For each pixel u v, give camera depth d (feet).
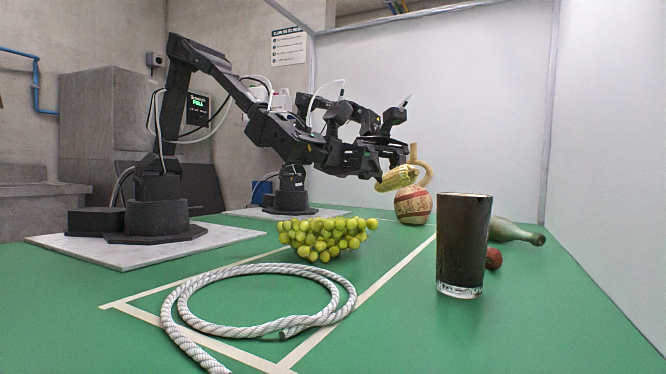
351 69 5.055
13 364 0.898
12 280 1.508
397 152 2.610
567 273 1.959
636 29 1.470
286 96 6.910
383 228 3.257
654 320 1.138
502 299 1.507
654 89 1.255
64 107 6.908
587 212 2.063
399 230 3.180
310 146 1.894
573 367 0.986
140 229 2.243
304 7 7.219
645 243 1.244
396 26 4.702
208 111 8.313
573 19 2.923
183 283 1.470
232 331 1.067
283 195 3.821
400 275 1.799
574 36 2.829
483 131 4.210
